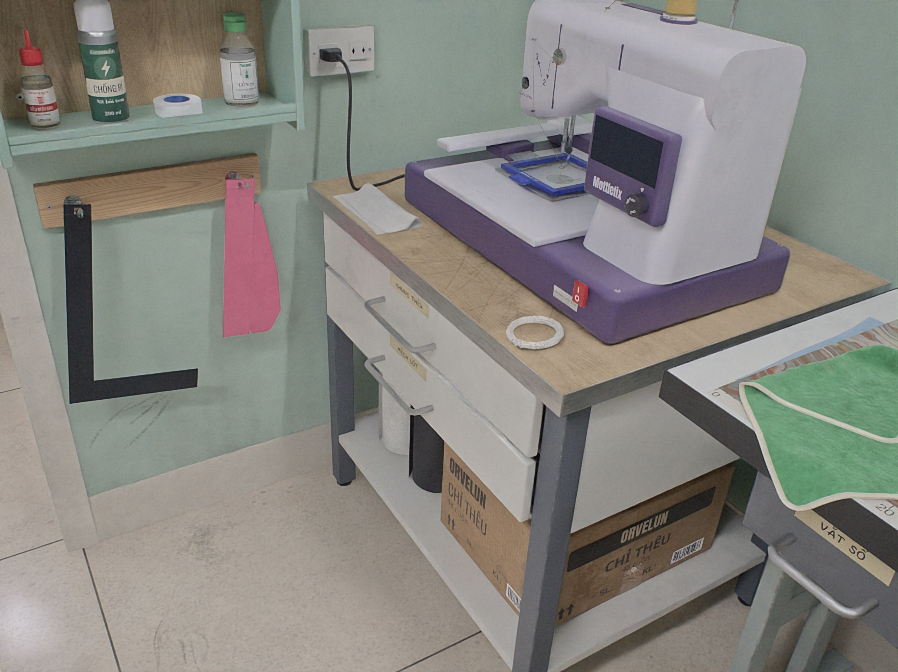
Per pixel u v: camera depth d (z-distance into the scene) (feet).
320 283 5.341
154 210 4.480
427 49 4.953
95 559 5.247
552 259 3.533
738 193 3.308
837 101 4.072
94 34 3.687
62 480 5.014
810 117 4.220
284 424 5.736
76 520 5.201
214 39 4.251
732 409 2.679
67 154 4.166
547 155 4.553
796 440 2.534
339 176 5.045
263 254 4.797
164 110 4.017
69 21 3.869
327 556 5.351
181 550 5.342
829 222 4.270
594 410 3.286
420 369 4.112
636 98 3.266
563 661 4.162
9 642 4.690
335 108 4.819
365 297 4.508
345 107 4.849
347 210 4.474
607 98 3.508
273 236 5.000
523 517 3.596
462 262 3.980
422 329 3.986
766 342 3.060
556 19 3.662
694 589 4.605
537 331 3.444
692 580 4.662
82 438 4.963
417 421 4.997
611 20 3.422
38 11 3.785
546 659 4.030
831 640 4.916
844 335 3.126
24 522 5.497
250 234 4.694
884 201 3.986
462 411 3.826
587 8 3.590
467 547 4.727
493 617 4.380
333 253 4.764
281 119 4.196
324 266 5.295
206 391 5.271
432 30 4.911
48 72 3.923
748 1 4.372
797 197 4.399
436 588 5.160
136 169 4.374
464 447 3.898
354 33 4.576
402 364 4.292
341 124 4.887
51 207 4.186
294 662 4.656
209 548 5.368
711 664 4.761
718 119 3.038
